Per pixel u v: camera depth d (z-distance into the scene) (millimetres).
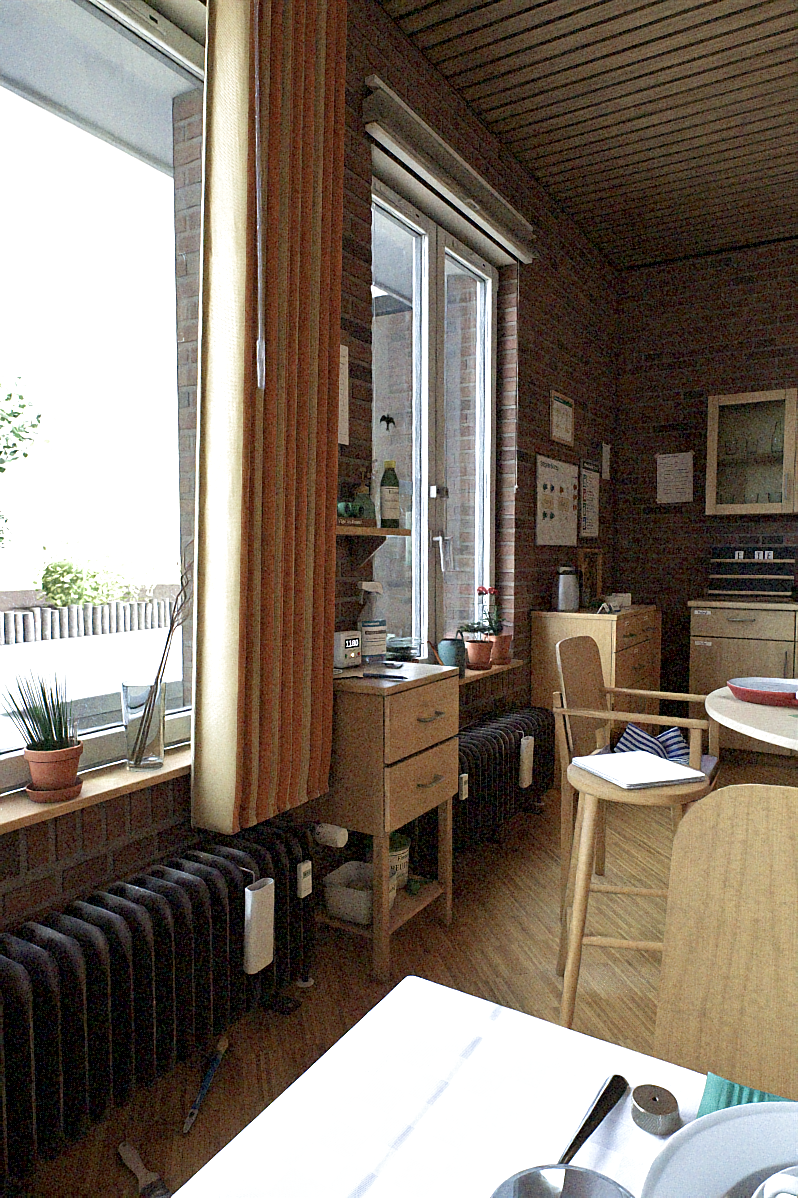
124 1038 1443
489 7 2471
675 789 1715
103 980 1391
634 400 4793
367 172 2431
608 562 4833
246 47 1628
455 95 2917
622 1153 520
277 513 1809
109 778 1692
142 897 1541
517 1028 648
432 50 2683
